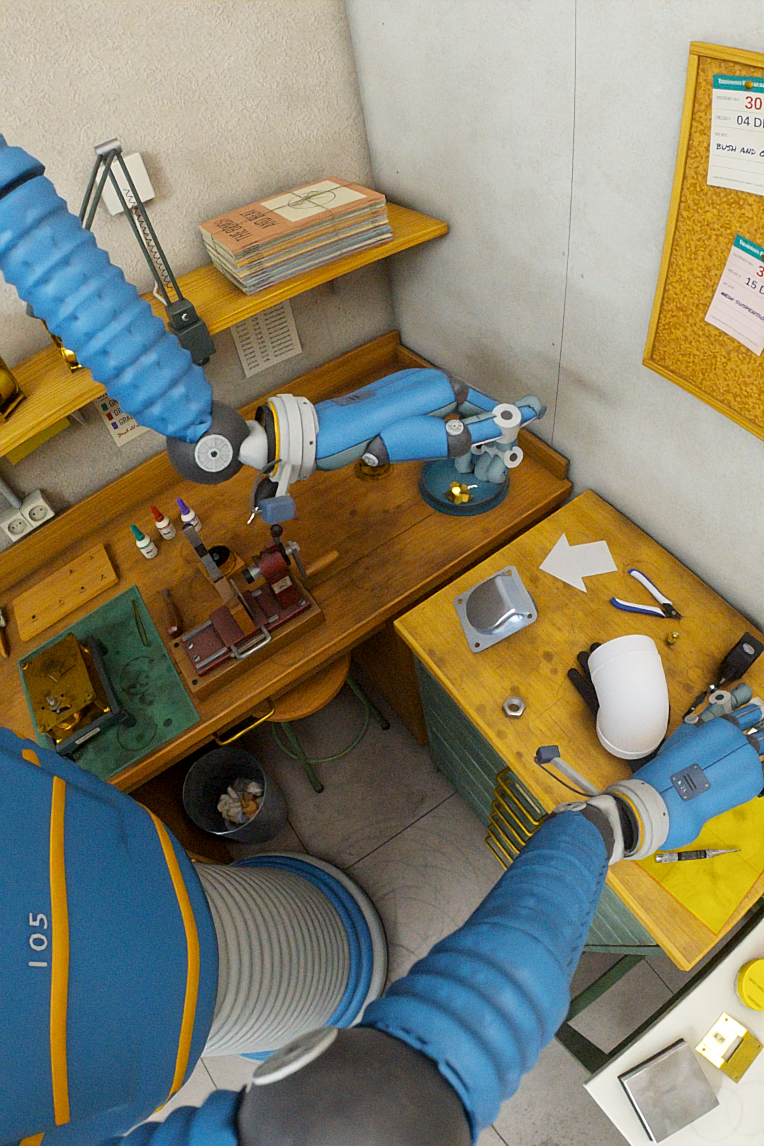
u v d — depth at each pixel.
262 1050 1.033
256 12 0.732
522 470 1.162
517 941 0.290
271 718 1.262
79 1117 0.376
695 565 0.940
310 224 0.859
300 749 1.512
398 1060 0.207
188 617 1.082
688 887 0.665
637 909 0.665
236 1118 0.194
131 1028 0.496
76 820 0.558
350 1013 1.214
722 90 0.435
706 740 0.593
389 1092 0.188
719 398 0.698
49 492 1.157
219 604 1.088
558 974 0.279
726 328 0.622
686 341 0.693
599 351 0.866
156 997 0.545
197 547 0.924
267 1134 0.178
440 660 0.928
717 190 0.520
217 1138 0.183
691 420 0.779
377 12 0.747
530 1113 1.134
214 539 1.186
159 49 0.706
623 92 0.540
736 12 0.372
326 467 0.553
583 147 0.644
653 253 0.664
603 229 0.709
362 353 1.367
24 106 0.661
